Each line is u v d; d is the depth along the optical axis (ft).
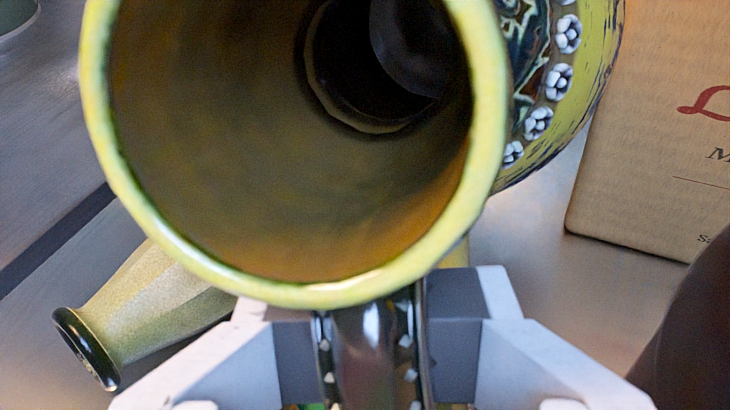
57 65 2.180
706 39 0.949
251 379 0.274
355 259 0.216
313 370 0.295
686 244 1.263
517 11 0.396
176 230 0.210
